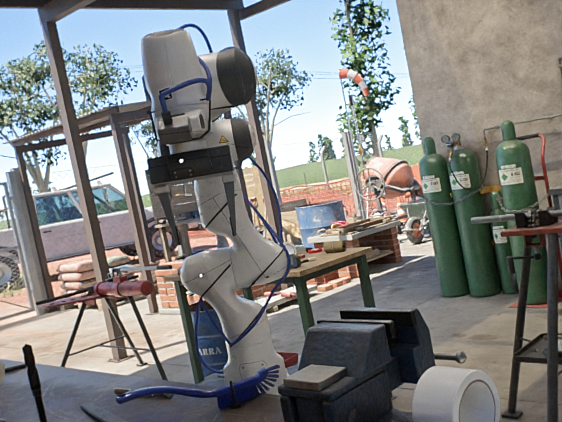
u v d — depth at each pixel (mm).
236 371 1581
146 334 4124
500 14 4920
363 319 982
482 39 5043
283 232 10178
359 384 855
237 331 1564
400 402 3255
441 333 4348
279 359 1606
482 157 5209
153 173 1015
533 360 2374
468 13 5078
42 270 8338
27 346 1164
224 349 3909
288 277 2962
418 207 8941
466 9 5083
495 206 5075
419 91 5465
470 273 5196
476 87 5141
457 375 775
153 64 991
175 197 9878
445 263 5318
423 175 5313
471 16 5067
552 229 2311
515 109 4972
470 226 5122
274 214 6548
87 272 8124
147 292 4039
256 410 1055
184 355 4943
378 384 882
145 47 999
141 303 7797
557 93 4754
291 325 5323
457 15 5138
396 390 3431
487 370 3496
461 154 5097
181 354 4990
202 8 6140
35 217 8312
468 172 5084
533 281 4608
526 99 4906
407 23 5428
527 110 4915
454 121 5310
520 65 4891
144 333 4125
